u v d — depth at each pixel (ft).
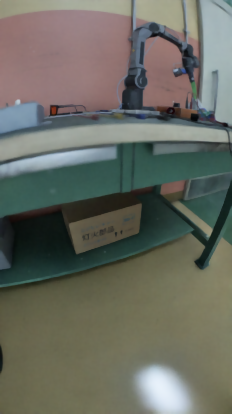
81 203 2.588
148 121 0.894
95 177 1.064
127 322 2.103
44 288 2.511
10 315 1.913
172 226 3.146
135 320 2.131
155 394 1.058
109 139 0.807
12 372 1.061
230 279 2.629
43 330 1.838
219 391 0.862
